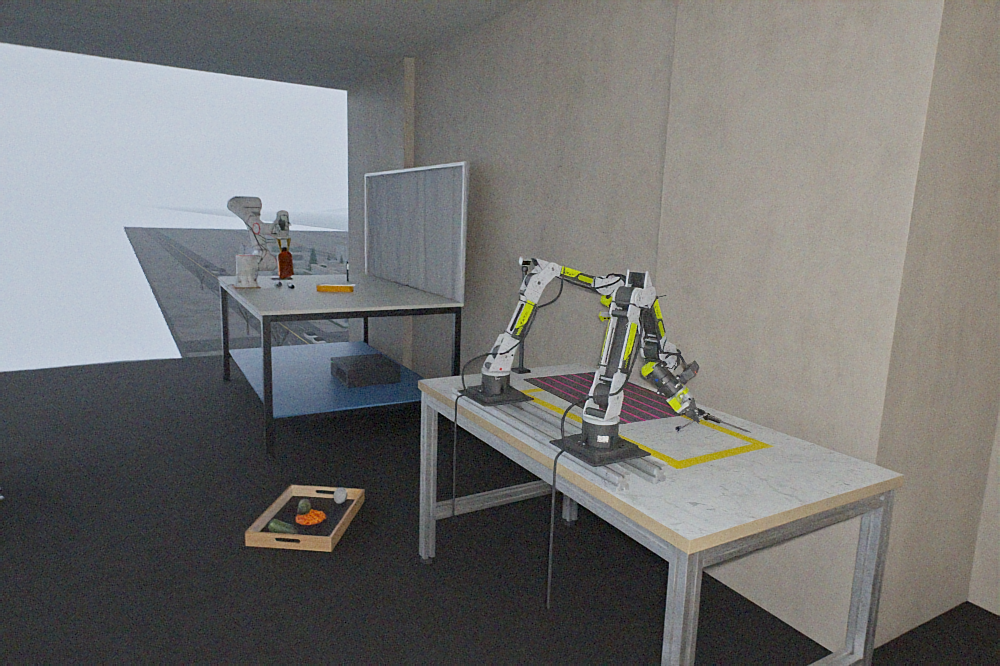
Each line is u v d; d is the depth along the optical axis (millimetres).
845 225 1974
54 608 2206
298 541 2651
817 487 1570
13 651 1996
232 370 5453
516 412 2084
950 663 2082
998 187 2032
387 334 5417
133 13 3956
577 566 2559
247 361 4783
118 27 4285
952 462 2189
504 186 3804
